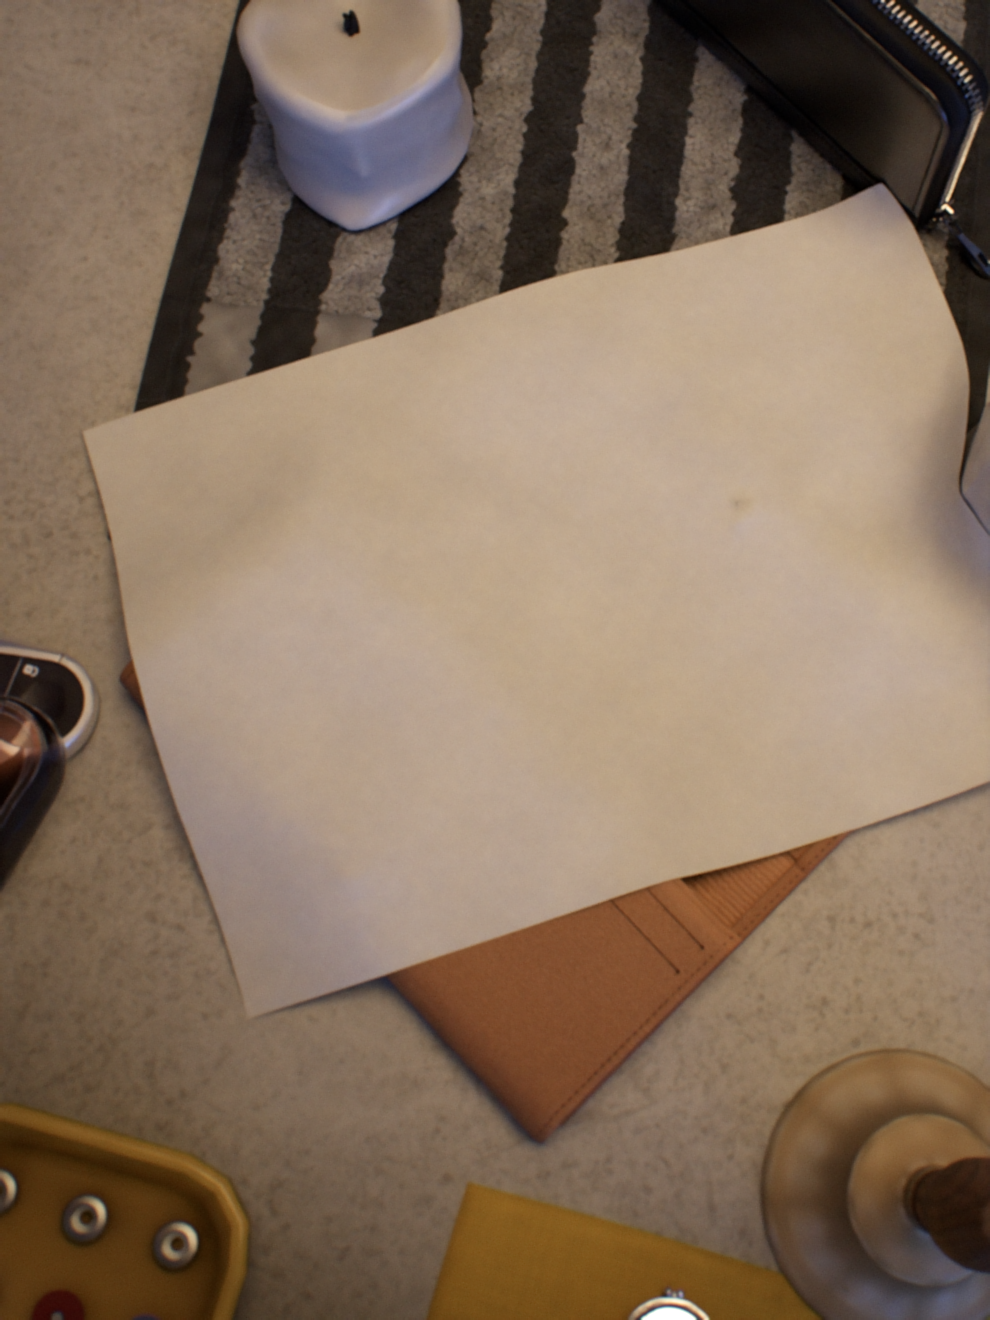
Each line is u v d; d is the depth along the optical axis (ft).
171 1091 1.935
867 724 2.055
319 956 1.942
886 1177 1.744
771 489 2.137
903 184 2.188
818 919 2.008
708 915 1.936
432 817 1.960
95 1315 1.857
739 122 2.324
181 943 1.986
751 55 2.273
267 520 2.069
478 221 2.269
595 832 1.956
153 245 2.264
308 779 1.971
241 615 2.025
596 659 2.060
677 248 2.263
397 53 2.076
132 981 1.971
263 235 2.257
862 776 2.036
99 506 2.150
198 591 2.038
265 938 1.962
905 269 2.237
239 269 2.241
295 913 1.951
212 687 2.000
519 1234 1.894
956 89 1.994
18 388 2.197
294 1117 1.929
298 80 2.065
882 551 2.126
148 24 2.370
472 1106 1.936
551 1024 1.900
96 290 2.242
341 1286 1.875
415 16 2.096
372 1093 1.938
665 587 2.101
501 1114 1.934
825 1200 1.824
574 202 2.281
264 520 2.070
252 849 1.965
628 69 2.347
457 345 2.195
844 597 2.096
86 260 2.255
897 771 2.037
